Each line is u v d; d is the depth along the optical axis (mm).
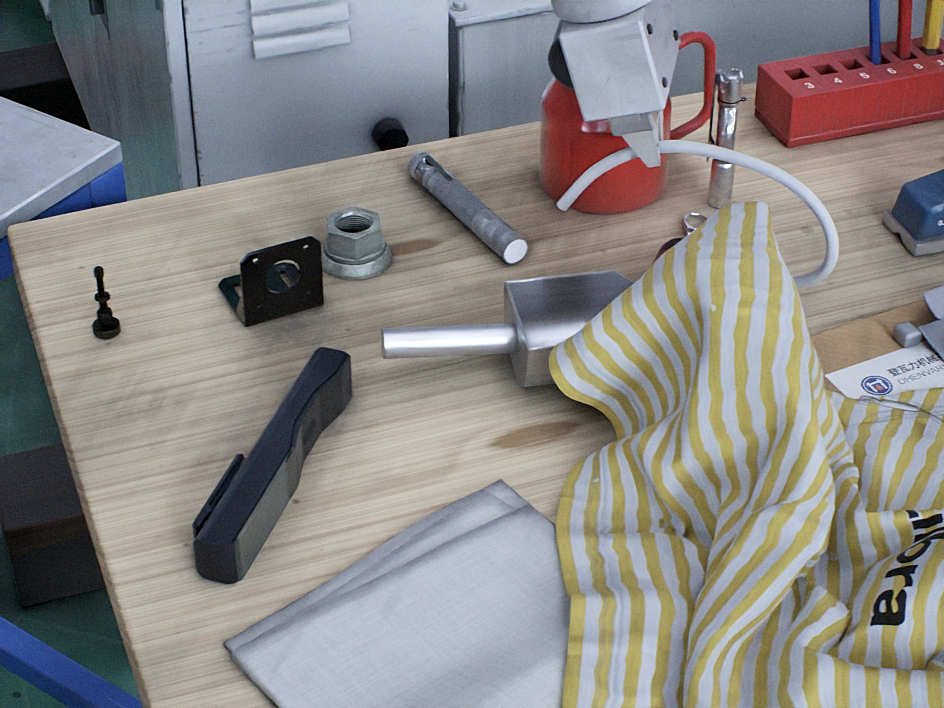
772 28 1913
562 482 947
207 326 1058
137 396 1006
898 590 829
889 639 820
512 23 1798
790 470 843
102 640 1991
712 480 900
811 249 1119
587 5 973
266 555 904
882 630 822
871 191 1174
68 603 2037
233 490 903
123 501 936
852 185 1179
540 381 991
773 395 852
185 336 1050
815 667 793
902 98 1225
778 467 849
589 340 935
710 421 870
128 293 1085
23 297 1115
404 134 1755
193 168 1722
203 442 974
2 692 1928
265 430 943
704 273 887
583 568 880
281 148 1741
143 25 1746
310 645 848
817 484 838
